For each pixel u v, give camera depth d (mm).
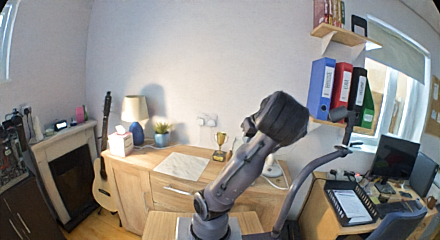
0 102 465
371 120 725
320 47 904
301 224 1099
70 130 1077
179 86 1165
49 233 667
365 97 807
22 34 512
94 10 1116
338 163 1078
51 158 920
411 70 761
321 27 703
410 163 720
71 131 1088
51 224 711
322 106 853
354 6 745
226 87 1104
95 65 1266
